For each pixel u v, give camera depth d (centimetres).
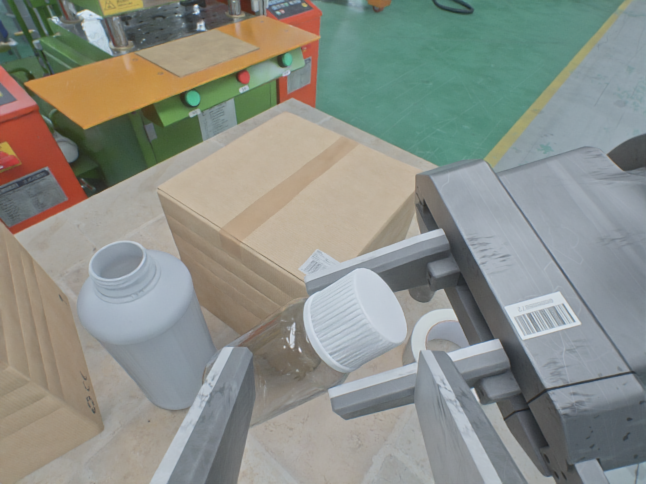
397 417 41.0
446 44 348.1
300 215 32.7
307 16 144.0
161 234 57.1
